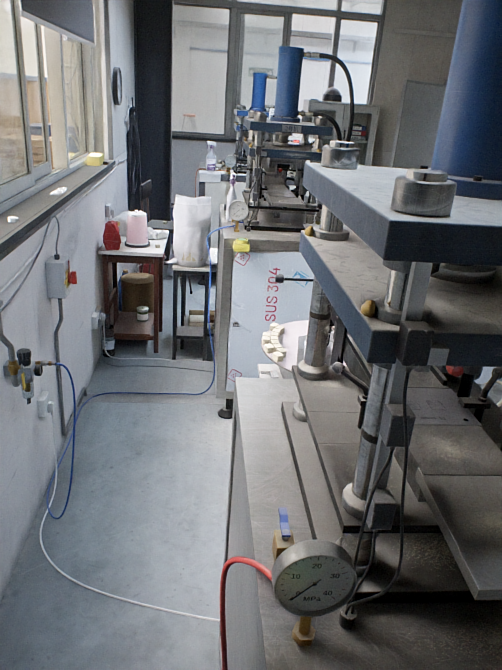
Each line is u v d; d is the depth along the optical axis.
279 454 1.129
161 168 5.809
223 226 3.071
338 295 0.796
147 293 4.347
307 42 7.915
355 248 0.996
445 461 0.837
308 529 0.936
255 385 1.393
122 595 2.090
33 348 2.328
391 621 0.779
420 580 0.819
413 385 1.061
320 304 1.103
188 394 3.515
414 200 0.602
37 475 2.451
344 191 0.762
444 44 6.588
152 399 3.415
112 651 1.880
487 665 0.727
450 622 0.785
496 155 0.759
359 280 0.814
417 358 0.619
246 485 1.038
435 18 6.469
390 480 0.865
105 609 2.029
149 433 3.091
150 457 2.889
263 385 1.396
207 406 3.403
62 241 2.760
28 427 2.294
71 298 2.997
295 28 7.831
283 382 1.419
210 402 3.438
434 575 0.830
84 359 3.400
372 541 0.742
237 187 5.175
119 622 1.984
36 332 2.364
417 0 6.380
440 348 0.636
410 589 0.803
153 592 2.113
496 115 0.740
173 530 2.419
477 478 0.805
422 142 6.687
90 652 1.871
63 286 2.497
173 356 3.938
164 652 1.890
